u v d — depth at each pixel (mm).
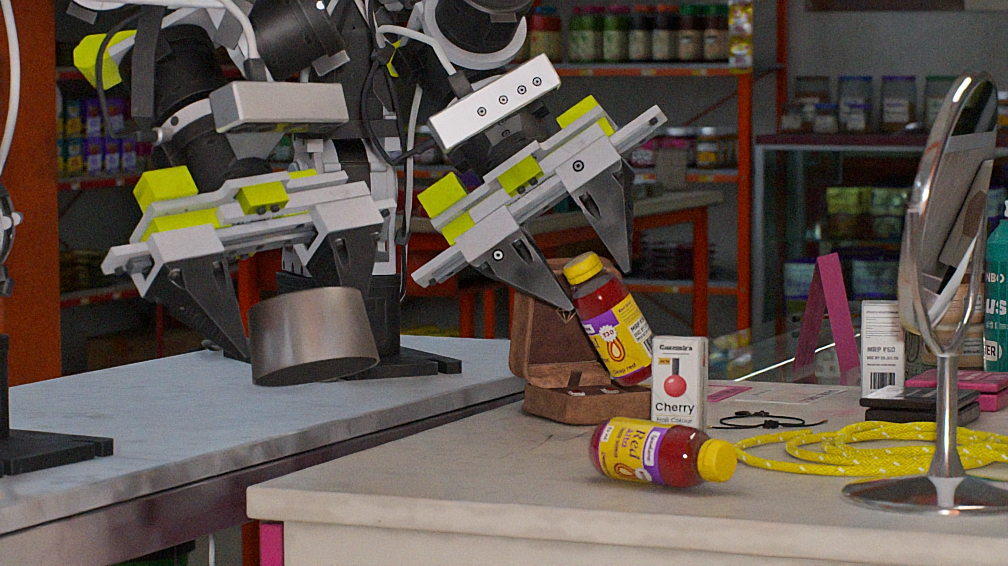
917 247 1443
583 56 8032
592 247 6516
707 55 7874
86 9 1616
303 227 1619
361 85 2083
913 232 1441
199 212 1580
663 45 7926
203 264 1552
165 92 1615
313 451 1795
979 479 1528
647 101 8359
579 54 8049
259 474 1728
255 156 1603
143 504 1603
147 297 1563
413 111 1957
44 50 4908
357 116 2086
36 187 4898
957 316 2526
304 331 1538
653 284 7980
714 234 8307
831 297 2167
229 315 1555
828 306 2154
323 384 2014
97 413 1853
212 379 2048
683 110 8314
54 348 4972
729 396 2001
